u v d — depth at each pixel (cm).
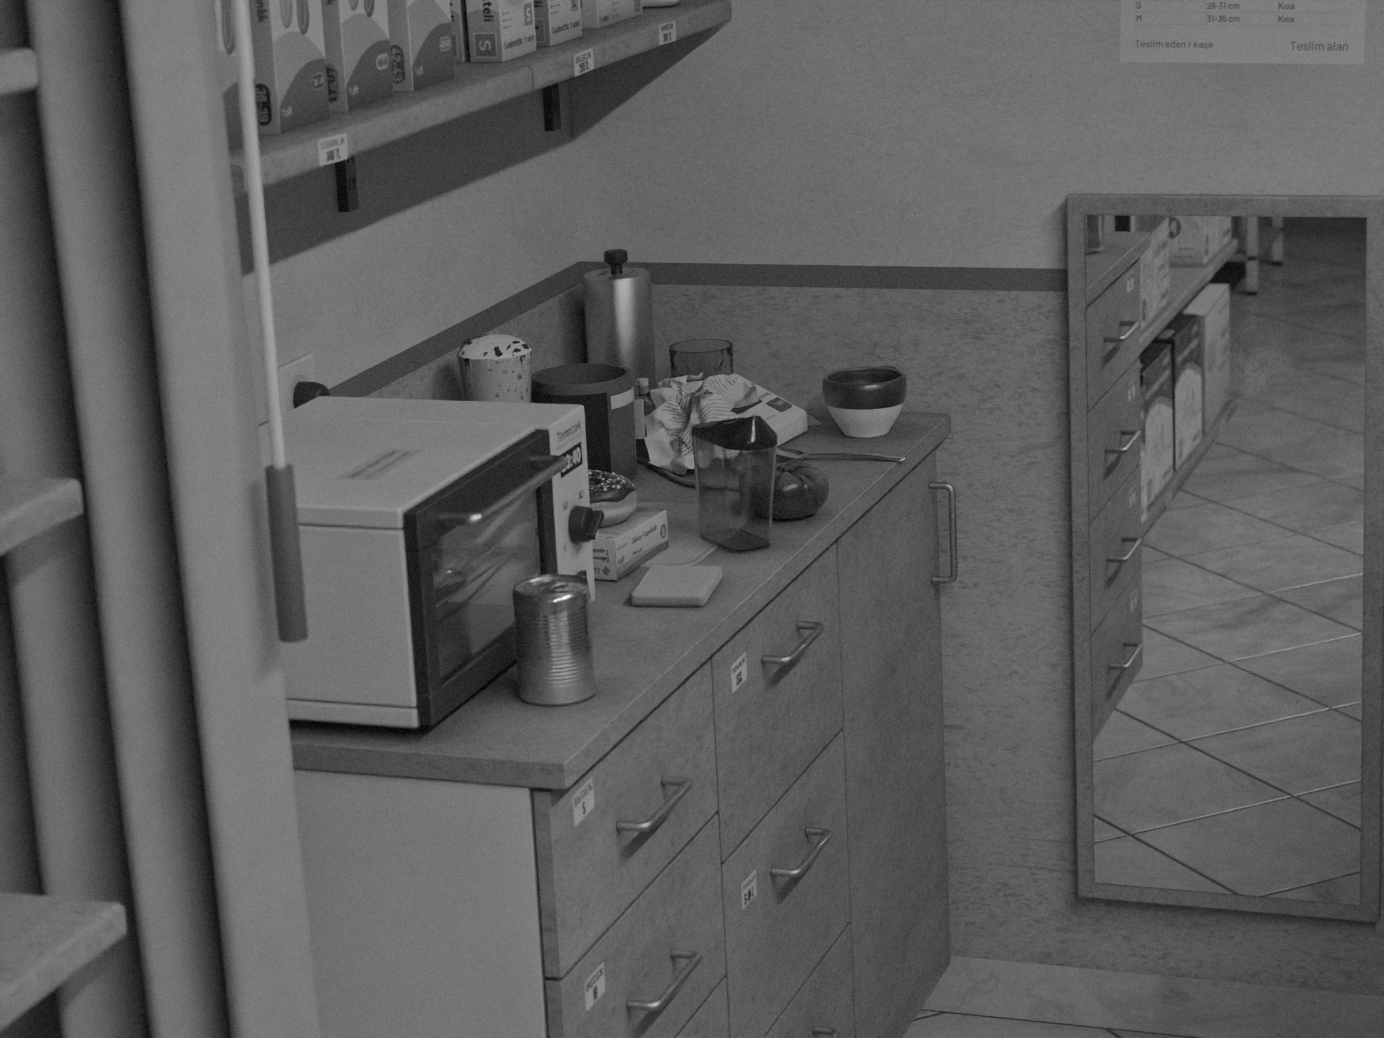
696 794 315.4
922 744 399.7
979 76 387.1
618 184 407.8
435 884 283.5
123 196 231.3
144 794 240.3
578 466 312.3
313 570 280.9
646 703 294.3
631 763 296.8
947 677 410.3
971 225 392.6
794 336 404.9
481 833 280.4
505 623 305.6
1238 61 375.4
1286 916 402.7
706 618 315.5
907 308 398.5
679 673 302.9
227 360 233.7
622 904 296.1
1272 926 403.7
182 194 227.3
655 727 302.8
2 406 233.8
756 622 331.7
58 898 238.5
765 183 400.7
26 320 234.1
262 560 240.5
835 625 359.9
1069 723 406.0
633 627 313.7
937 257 395.3
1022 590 403.3
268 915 244.2
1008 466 399.5
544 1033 283.8
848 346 402.7
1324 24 370.7
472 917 283.1
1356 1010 402.8
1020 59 384.7
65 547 239.2
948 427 397.5
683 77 400.7
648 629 312.8
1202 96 378.2
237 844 240.5
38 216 233.8
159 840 241.9
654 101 403.0
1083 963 414.5
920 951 403.2
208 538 234.1
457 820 280.9
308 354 336.3
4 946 229.6
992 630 406.3
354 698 283.0
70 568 239.8
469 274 378.4
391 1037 289.7
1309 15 371.0
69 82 226.1
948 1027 418.8
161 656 239.5
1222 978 408.1
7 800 247.1
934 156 391.9
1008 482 400.1
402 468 290.8
